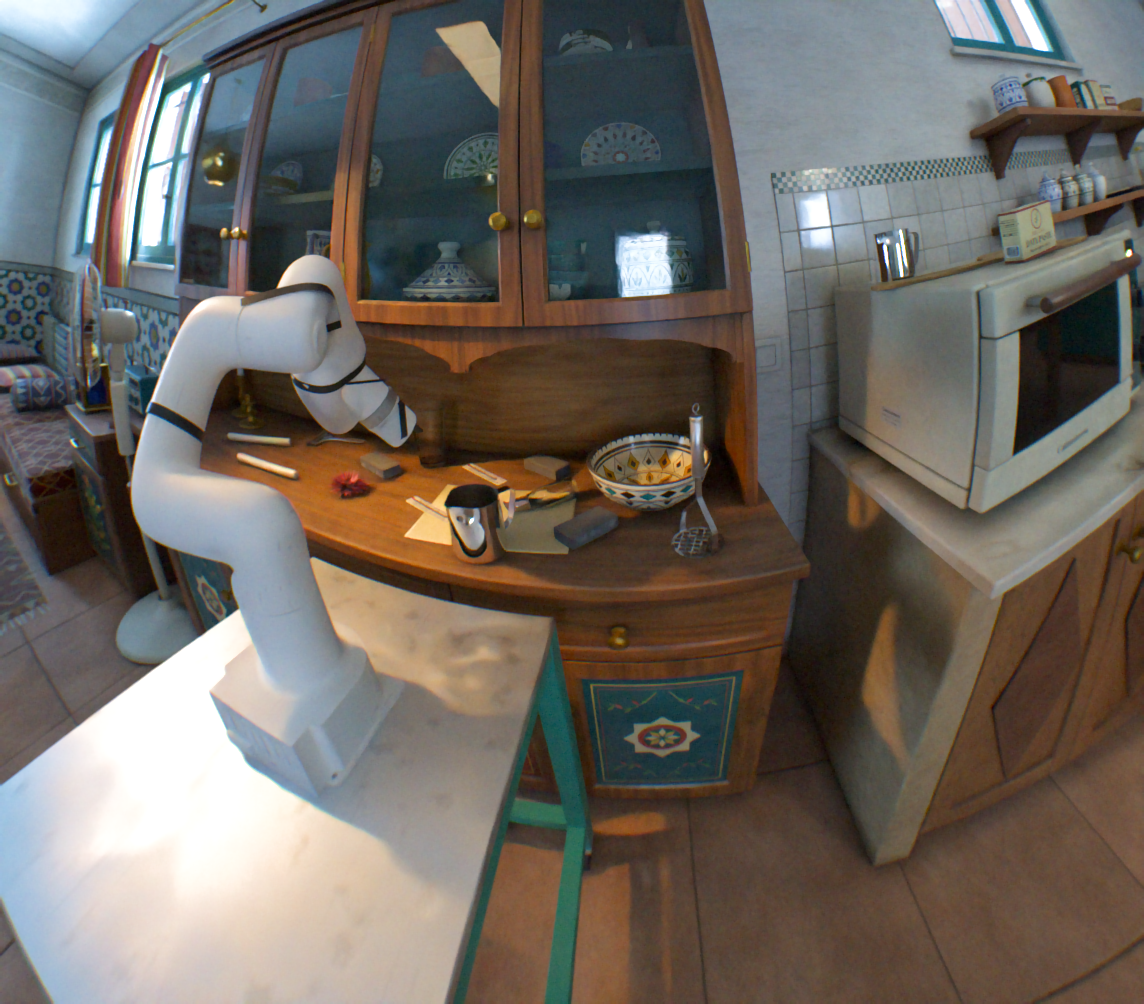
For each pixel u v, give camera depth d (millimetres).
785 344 839
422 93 813
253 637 104
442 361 896
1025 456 256
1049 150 841
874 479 482
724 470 666
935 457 376
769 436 787
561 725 213
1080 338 281
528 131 693
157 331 1013
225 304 284
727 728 246
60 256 1287
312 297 342
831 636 414
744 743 221
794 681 449
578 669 320
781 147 956
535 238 646
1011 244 450
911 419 458
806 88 988
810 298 856
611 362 862
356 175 711
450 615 289
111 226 978
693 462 471
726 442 688
